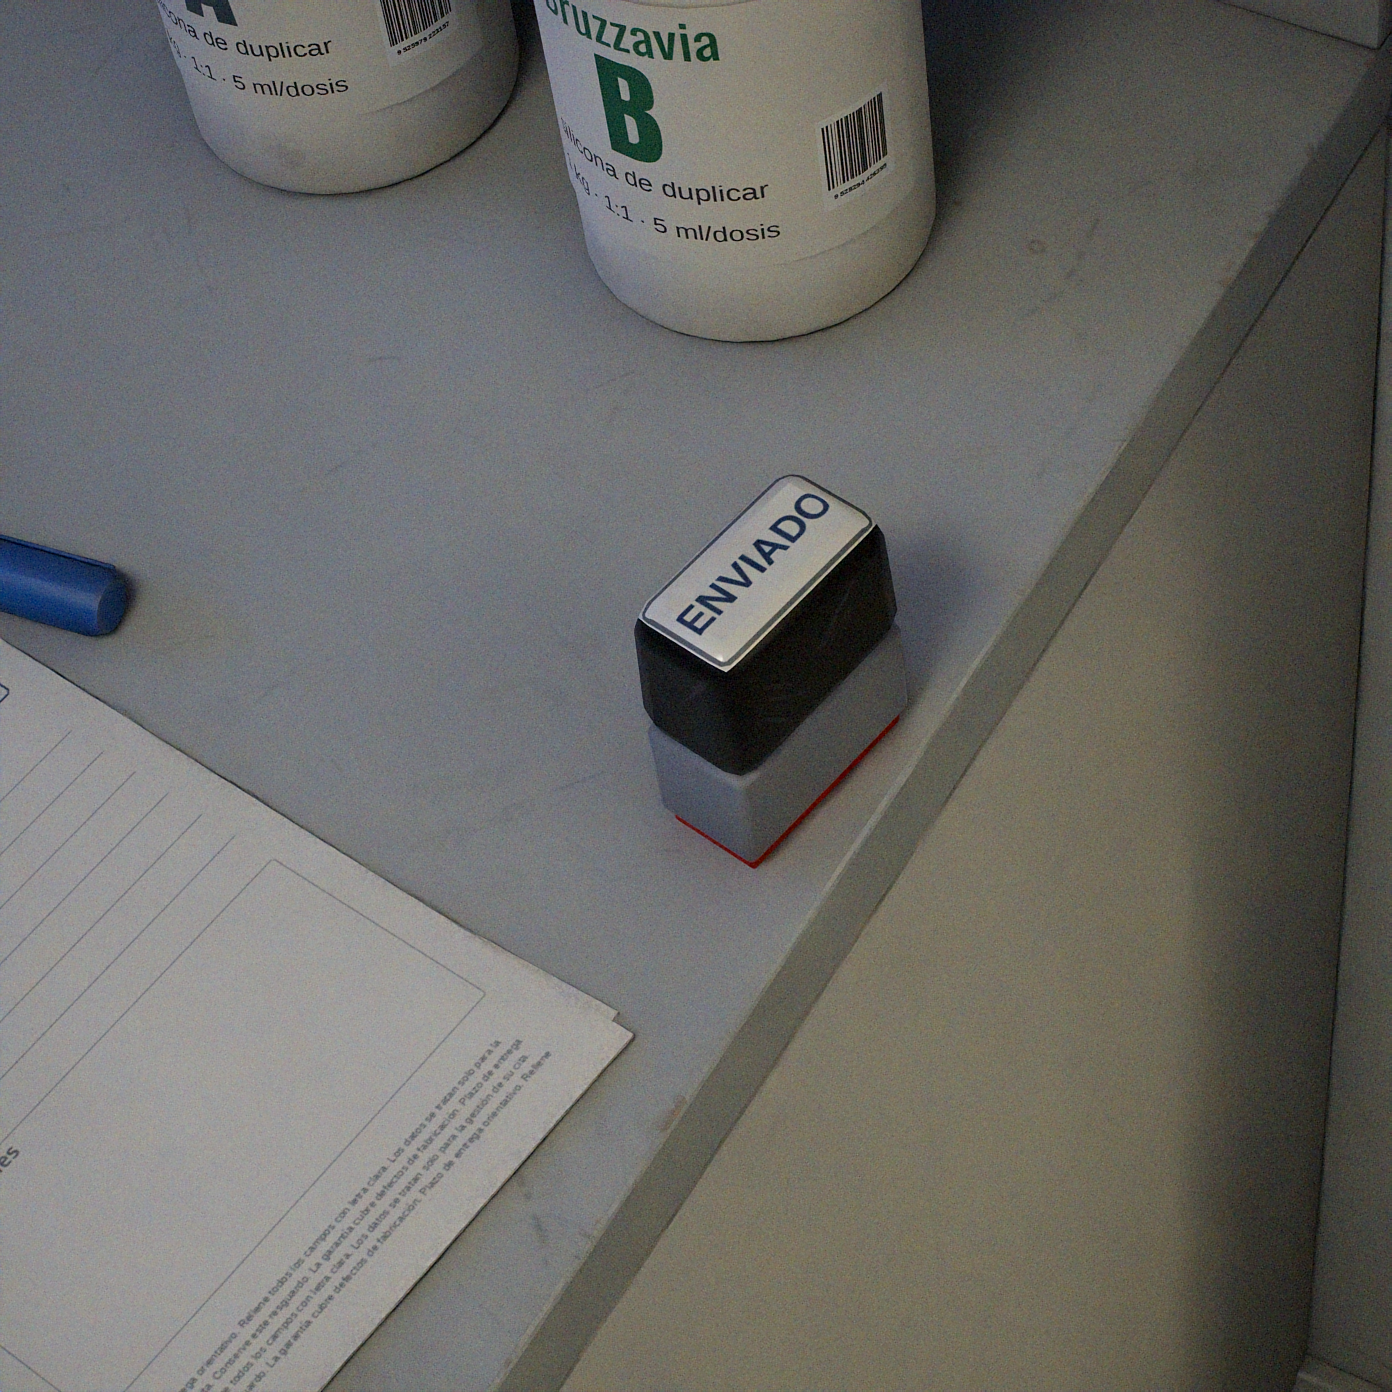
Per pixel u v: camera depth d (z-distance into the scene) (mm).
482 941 759
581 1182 721
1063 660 847
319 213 911
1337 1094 1346
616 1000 748
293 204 915
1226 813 1042
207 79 893
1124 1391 1216
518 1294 706
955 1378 1005
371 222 907
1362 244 953
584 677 804
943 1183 919
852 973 793
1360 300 972
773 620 714
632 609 815
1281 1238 1369
